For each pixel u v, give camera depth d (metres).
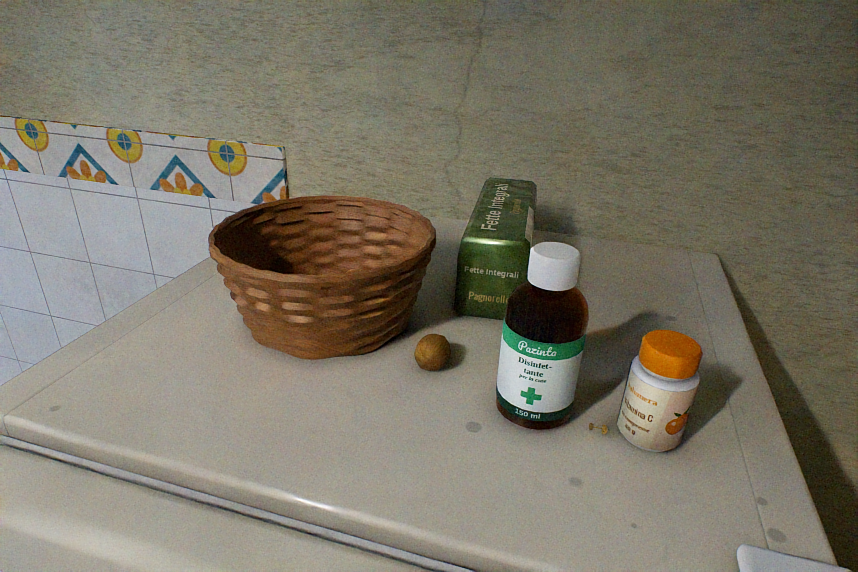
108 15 0.876
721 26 0.653
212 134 0.915
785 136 0.682
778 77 0.659
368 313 0.472
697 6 0.651
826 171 0.686
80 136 0.981
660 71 0.691
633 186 0.759
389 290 0.468
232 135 0.905
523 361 0.392
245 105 0.875
